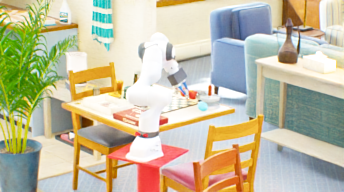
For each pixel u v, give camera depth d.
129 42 7.333
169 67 5.917
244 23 8.712
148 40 7.233
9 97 6.274
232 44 8.579
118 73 7.514
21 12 8.168
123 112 5.793
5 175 6.368
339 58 7.002
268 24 8.910
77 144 6.506
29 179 6.406
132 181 6.837
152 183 5.354
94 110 5.953
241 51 8.491
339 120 7.140
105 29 7.404
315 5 10.757
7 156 6.302
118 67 7.500
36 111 7.733
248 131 5.433
